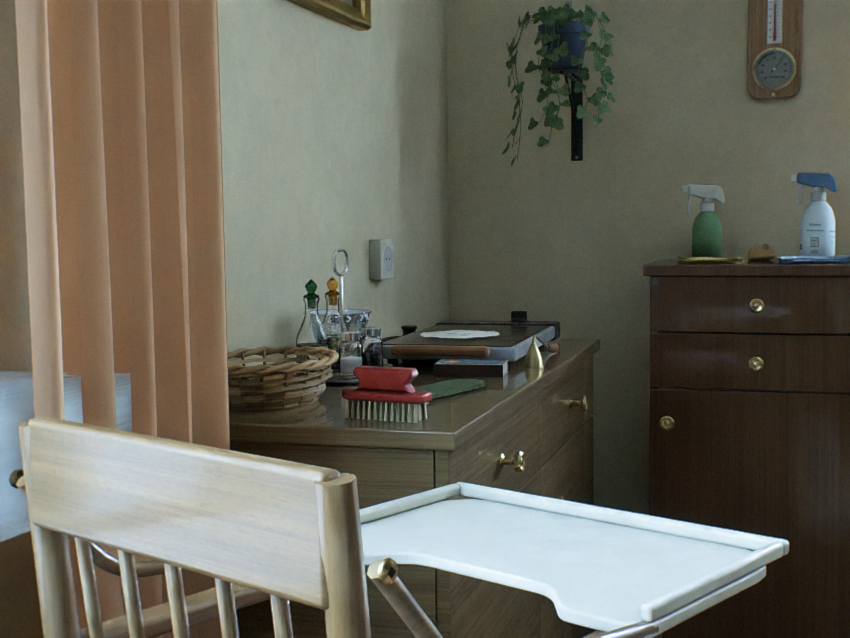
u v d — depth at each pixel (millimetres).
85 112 1156
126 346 1247
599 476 2974
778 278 2444
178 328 1315
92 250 1169
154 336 1310
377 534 1199
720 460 2511
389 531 1210
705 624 2551
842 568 2457
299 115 2111
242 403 1571
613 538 1173
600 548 1138
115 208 1233
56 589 930
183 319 1315
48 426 894
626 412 2939
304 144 2134
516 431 1779
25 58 1074
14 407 1088
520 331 2251
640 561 1094
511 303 3001
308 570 713
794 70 2729
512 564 1089
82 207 1162
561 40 2687
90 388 1179
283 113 2045
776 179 2787
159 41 1288
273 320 2017
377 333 1904
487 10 2953
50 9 1138
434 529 1215
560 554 1120
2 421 1074
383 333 2559
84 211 1163
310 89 2158
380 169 2527
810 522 2468
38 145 1083
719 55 2800
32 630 1391
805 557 2477
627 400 2936
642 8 2843
